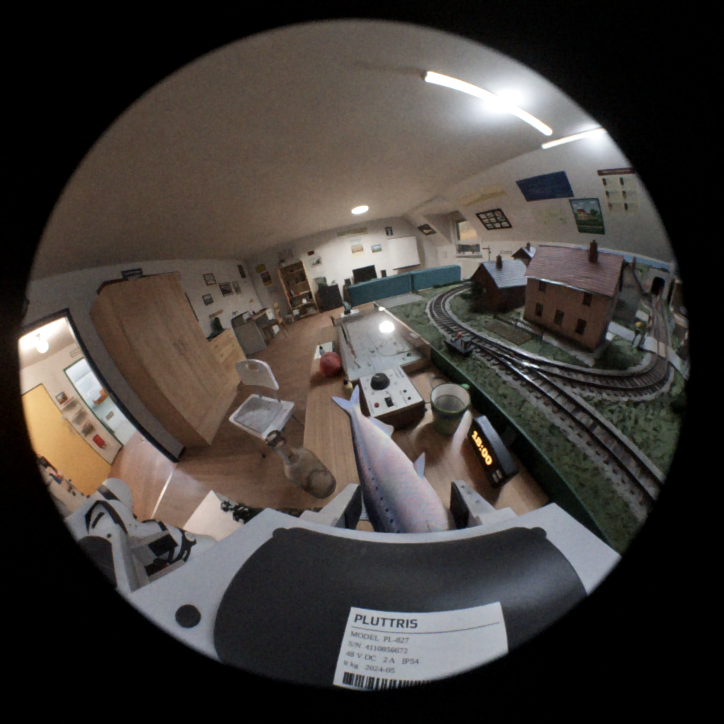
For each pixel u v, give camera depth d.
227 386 2.018
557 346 0.336
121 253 0.679
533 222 1.483
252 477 1.053
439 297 0.984
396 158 1.242
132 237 0.654
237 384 2.472
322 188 1.754
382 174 1.630
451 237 4.011
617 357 0.175
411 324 0.736
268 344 3.878
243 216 1.723
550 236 1.406
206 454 1.293
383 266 5.064
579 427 0.151
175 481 0.971
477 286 0.620
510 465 0.171
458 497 0.068
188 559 0.149
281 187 1.407
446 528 0.061
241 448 1.333
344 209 2.888
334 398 0.207
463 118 0.487
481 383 0.350
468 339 0.428
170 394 1.094
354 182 1.771
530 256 0.623
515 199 1.392
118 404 0.728
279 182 1.287
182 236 1.298
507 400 0.284
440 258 4.971
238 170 0.822
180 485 0.939
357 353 0.649
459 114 0.454
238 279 3.806
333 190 1.901
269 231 2.774
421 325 0.703
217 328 2.641
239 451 1.303
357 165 1.332
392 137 0.860
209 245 2.034
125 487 0.139
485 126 0.500
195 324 1.637
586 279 0.219
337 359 0.616
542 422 0.207
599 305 0.195
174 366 1.221
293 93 0.289
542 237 1.568
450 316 0.699
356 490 0.093
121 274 0.814
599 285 0.181
